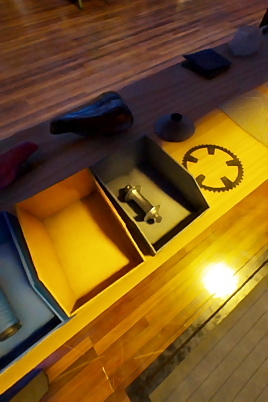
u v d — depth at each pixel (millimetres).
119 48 1302
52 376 451
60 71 1168
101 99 502
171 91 642
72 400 429
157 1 1763
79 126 484
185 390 429
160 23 1501
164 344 475
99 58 1238
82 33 1445
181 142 519
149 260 362
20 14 1690
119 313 512
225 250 589
